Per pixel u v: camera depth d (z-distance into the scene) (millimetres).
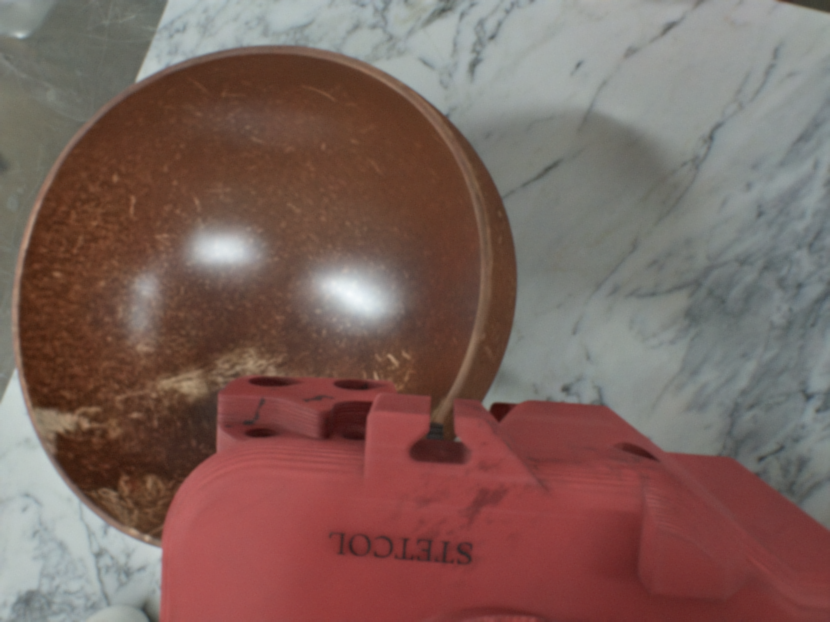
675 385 170
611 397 176
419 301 186
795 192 163
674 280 172
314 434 65
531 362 185
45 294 175
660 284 173
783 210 163
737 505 68
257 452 54
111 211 185
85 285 186
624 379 175
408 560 53
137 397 190
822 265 159
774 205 164
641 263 175
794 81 164
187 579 54
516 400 186
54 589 248
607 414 72
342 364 198
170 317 201
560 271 183
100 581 240
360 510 53
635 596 53
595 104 183
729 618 53
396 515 53
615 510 52
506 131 192
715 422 166
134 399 189
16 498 259
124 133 170
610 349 177
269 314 207
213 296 206
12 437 263
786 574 53
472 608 53
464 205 163
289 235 203
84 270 185
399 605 54
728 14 171
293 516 53
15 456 261
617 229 178
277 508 53
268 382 78
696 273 170
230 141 184
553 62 188
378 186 184
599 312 179
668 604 53
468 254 168
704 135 171
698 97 173
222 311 206
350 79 149
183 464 182
